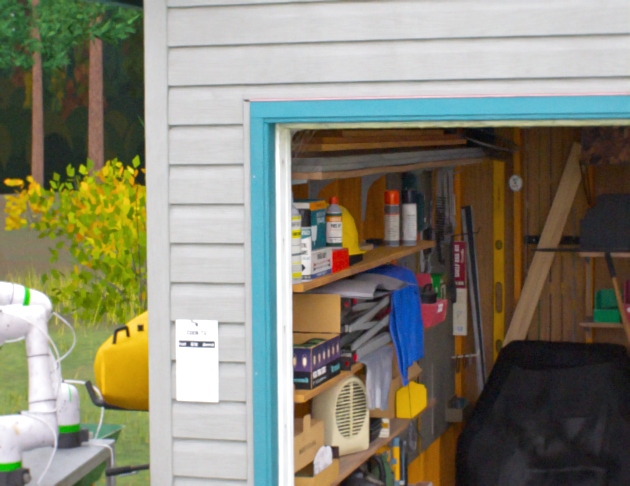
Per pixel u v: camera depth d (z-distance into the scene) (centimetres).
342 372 558.3
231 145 481.0
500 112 453.5
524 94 452.4
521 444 803.6
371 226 718.5
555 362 809.4
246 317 480.2
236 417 484.6
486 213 883.4
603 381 793.6
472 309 874.9
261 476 479.8
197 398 487.5
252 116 475.3
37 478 693.1
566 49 450.3
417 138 671.9
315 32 471.6
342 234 576.3
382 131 621.9
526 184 876.1
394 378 664.8
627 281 840.9
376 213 717.5
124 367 558.2
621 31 445.4
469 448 808.2
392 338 631.6
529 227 876.7
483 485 804.3
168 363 489.0
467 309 889.1
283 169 486.4
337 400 579.4
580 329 871.1
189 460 489.8
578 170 853.6
